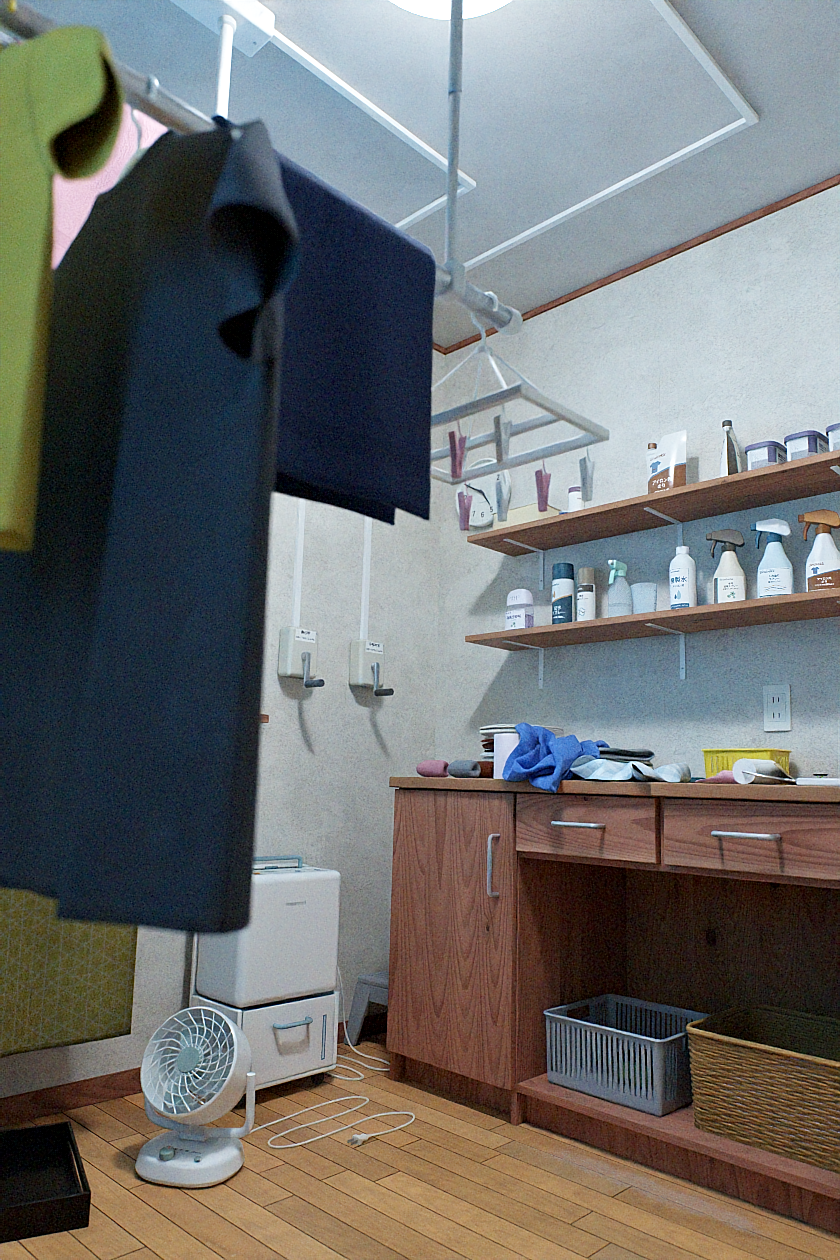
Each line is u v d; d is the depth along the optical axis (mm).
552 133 2202
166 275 745
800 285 2361
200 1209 1614
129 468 716
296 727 2657
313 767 2689
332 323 1041
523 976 2119
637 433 2663
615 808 1959
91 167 649
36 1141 1825
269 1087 2261
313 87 2077
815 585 2094
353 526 2899
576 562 2758
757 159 2272
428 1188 1723
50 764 811
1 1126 1961
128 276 827
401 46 1954
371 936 2793
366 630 2876
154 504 709
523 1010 2107
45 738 833
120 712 681
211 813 651
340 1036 2658
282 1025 2160
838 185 2324
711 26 1881
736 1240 1557
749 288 2466
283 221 595
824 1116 1647
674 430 2574
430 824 2339
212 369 721
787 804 1697
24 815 843
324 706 2742
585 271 2787
